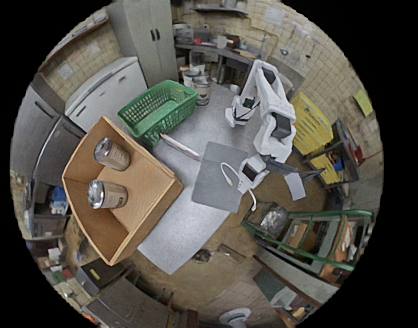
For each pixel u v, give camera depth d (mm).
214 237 936
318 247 591
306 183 1083
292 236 659
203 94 348
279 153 137
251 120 390
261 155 155
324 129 597
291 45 348
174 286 734
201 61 324
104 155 221
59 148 474
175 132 367
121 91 789
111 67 561
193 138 359
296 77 650
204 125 376
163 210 208
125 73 665
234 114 317
